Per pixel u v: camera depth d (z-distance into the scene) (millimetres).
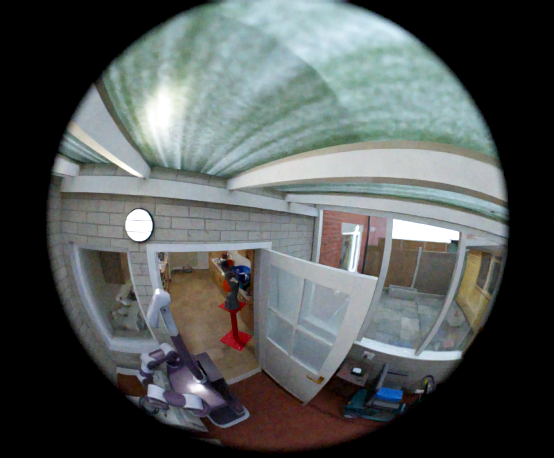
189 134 268
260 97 157
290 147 346
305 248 1513
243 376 959
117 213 375
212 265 3848
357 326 464
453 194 189
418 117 80
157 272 583
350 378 579
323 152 313
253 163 527
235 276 2522
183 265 4456
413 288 2457
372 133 186
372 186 523
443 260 1781
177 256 4298
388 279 3325
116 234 372
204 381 279
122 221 404
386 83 63
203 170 677
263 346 1054
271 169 481
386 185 447
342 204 825
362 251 3813
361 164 238
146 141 241
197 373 282
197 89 117
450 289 342
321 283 671
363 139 219
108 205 322
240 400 517
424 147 120
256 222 1053
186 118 194
